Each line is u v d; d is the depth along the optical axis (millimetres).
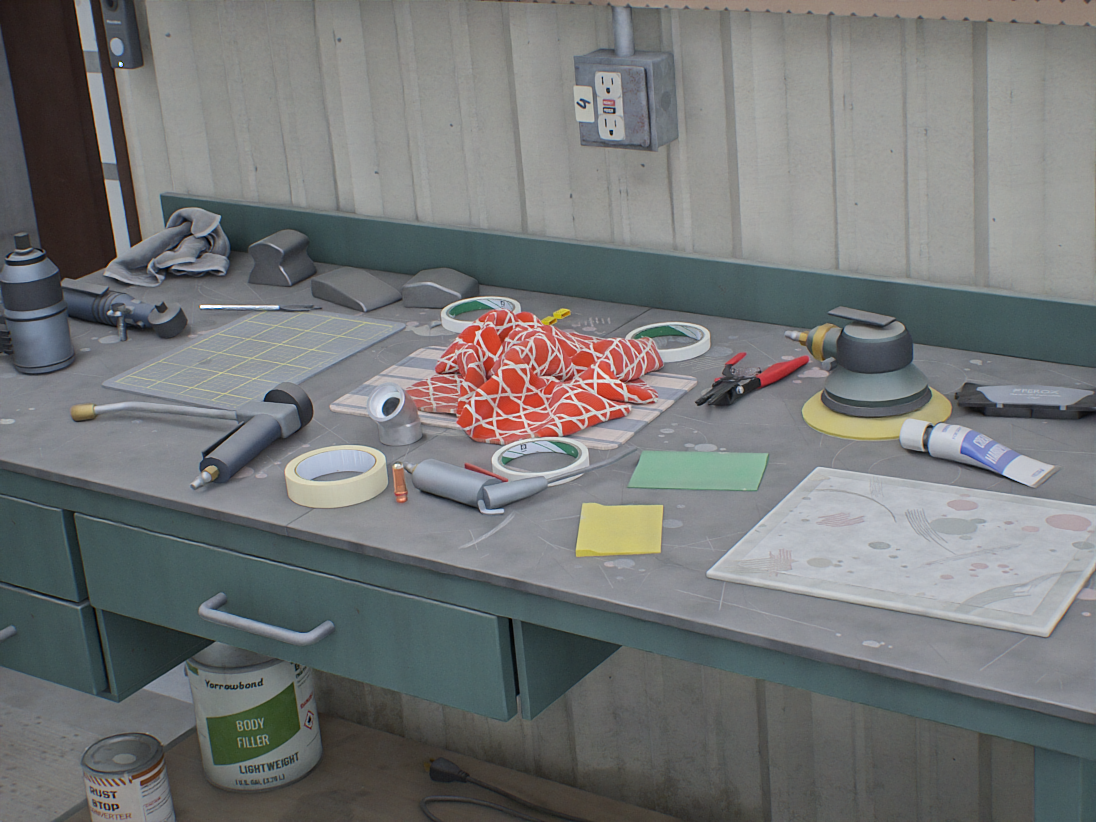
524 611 1813
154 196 2945
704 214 2419
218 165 2849
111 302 2516
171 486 2046
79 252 4602
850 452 1983
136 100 2897
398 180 2671
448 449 2075
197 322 2525
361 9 2606
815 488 1895
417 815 2698
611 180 2472
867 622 1659
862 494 1874
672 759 2756
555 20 2441
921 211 2251
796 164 2324
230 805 2760
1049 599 1657
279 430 2103
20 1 4422
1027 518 1798
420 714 2979
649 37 2376
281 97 2730
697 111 2374
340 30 2614
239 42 2745
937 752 2502
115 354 2438
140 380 2335
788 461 1975
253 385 2289
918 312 2228
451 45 2544
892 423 2009
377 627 1930
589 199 2507
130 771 2623
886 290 2241
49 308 2369
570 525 1881
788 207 2348
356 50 2625
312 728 2815
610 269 2445
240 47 2747
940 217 2245
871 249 2308
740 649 1688
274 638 1959
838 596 1695
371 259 2660
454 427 2123
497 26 2494
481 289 2552
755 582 1733
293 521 1944
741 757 2685
